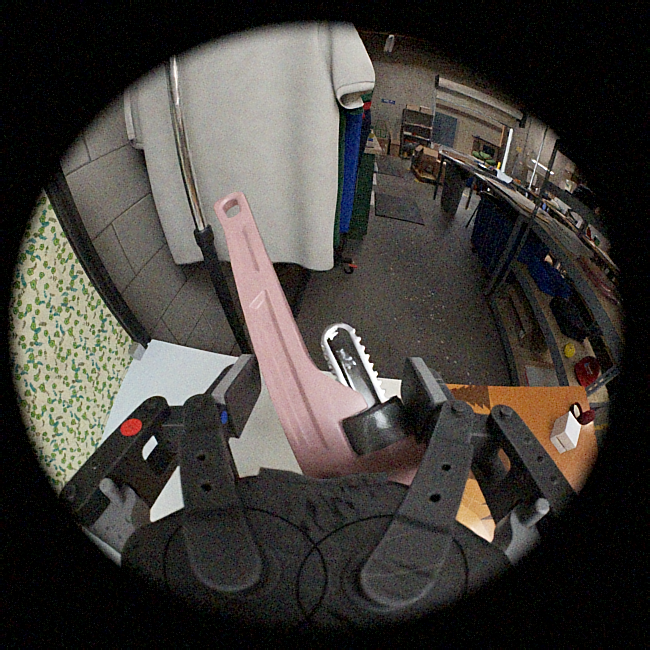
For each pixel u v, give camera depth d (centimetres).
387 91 403.9
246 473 28.6
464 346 136.5
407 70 318.0
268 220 48.7
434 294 166.3
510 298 140.7
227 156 36.0
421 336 142.1
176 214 48.2
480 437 5.7
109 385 32.3
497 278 161.2
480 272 188.9
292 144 33.9
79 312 24.1
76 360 23.7
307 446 9.6
